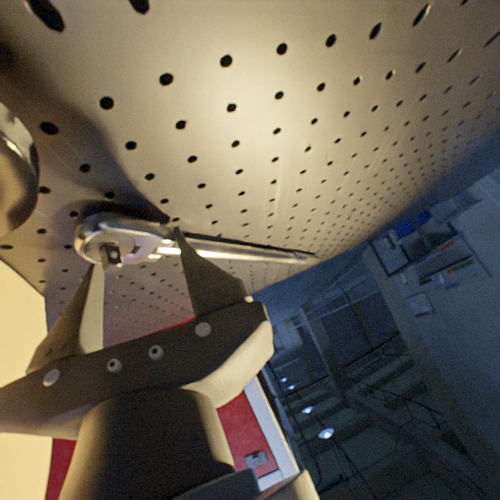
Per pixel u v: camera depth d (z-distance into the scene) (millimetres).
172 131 104
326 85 111
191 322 90
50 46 58
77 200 111
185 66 78
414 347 4348
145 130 97
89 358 79
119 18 58
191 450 56
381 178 251
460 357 3206
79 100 71
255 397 571
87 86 69
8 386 73
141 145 103
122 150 100
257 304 96
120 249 142
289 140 143
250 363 93
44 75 62
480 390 3089
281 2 69
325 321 22842
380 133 169
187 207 163
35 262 135
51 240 126
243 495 50
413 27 96
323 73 103
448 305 3168
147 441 54
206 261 129
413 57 111
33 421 64
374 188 270
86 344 100
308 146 161
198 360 77
